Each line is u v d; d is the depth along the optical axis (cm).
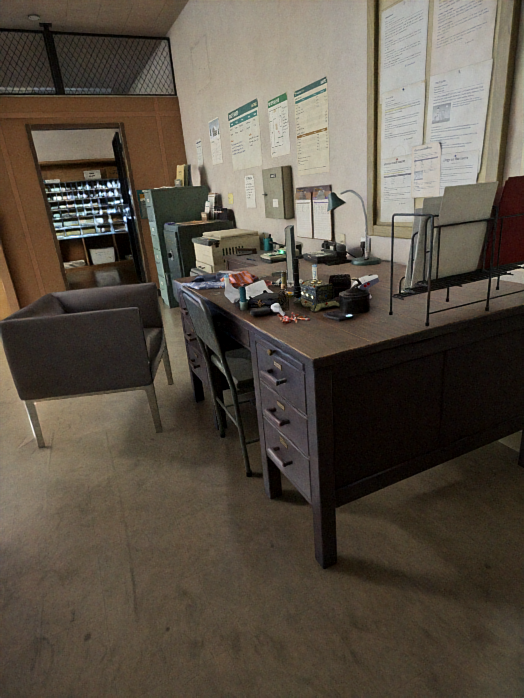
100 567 156.5
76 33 470.7
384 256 254.2
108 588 147.7
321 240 311.1
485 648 119.0
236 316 167.3
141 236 553.6
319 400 125.3
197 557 157.1
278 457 152.9
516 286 173.3
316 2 259.1
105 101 496.5
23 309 234.9
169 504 185.6
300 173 316.3
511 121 170.2
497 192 140.3
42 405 289.9
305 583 143.1
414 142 213.3
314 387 123.7
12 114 463.5
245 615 134.1
